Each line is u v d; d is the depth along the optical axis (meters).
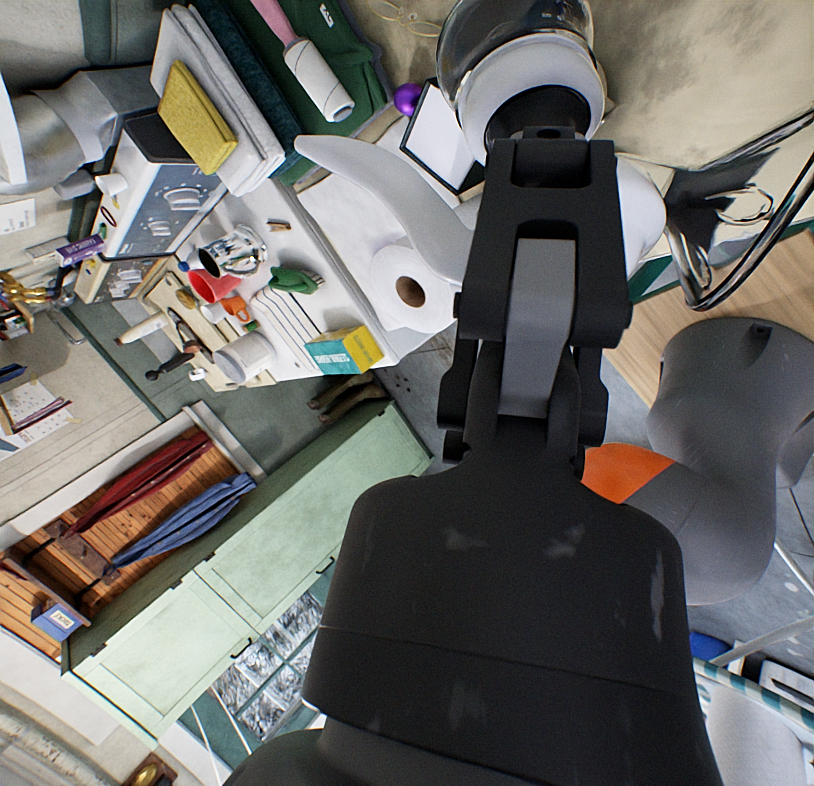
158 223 1.149
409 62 0.627
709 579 0.508
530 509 0.085
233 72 0.699
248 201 1.045
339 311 1.103
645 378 0.906
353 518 0.106
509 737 0.067
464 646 0.074
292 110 0.749
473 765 0.070
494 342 0.112
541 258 0.077
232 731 2.790
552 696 0.069
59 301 2.078
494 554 0.081
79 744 2.406
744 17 0.427
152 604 2.201
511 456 0.090
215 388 2.090
